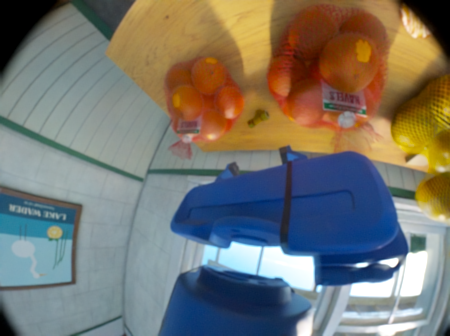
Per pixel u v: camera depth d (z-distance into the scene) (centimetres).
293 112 13.6
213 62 13.2
